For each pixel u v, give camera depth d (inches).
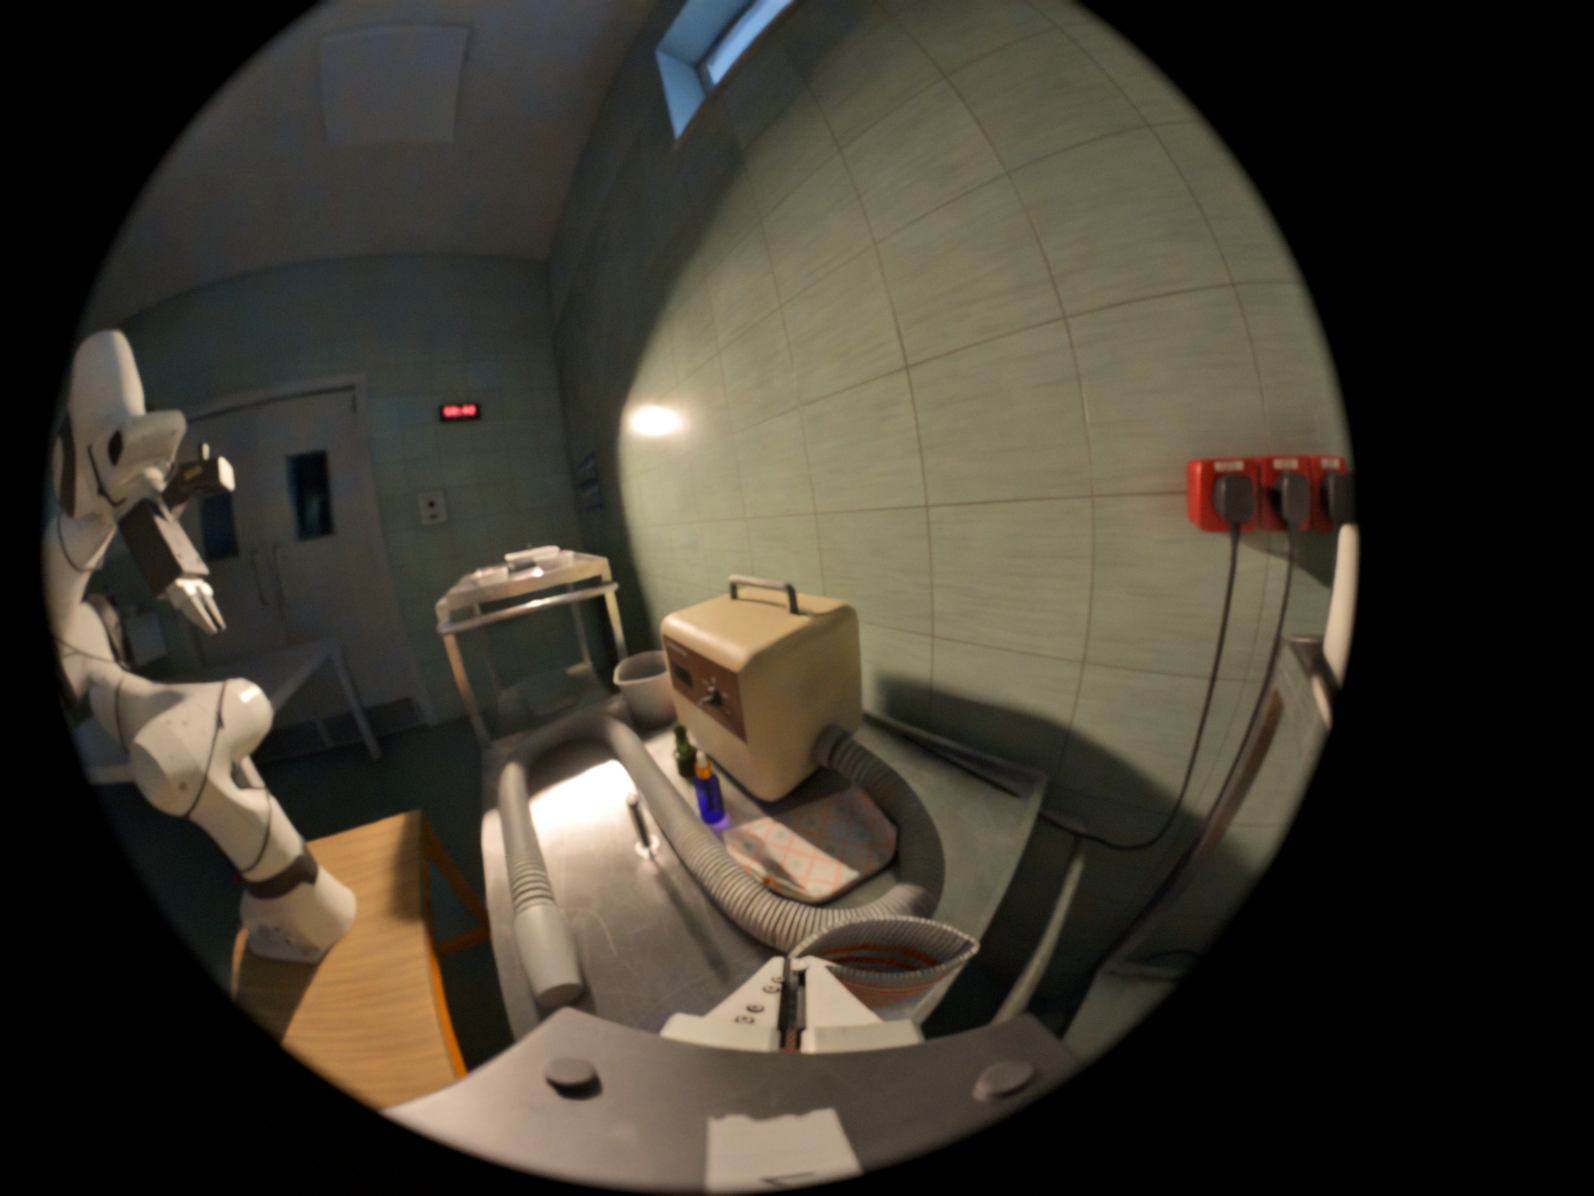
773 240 20.59
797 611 18.30
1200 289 4.08
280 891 6.19
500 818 14.66
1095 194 5.97
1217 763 4.52
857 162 13.88
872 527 19.76
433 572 66.13
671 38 21.82
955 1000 11.05
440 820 37.66
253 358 40.57
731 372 27.61
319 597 53.36
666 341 35.19
